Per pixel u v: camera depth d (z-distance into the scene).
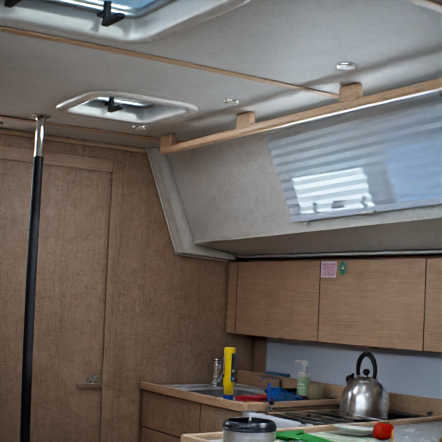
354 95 2.653
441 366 3.341
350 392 3.220
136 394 3.982
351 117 2.928
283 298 3.912
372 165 2.927
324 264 3.700
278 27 2.155
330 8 1.989
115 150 3.981
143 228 4.044
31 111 3.301
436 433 2.798
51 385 3.755
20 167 3.724
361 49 2.308
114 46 2.381
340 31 2.160
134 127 3.524
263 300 4.033
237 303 4.202
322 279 3.703
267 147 3.401
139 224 4.033
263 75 2.638
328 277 3.672
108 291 3.921
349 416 3.197
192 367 4.154
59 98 3.060
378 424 2.610
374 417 3.173
